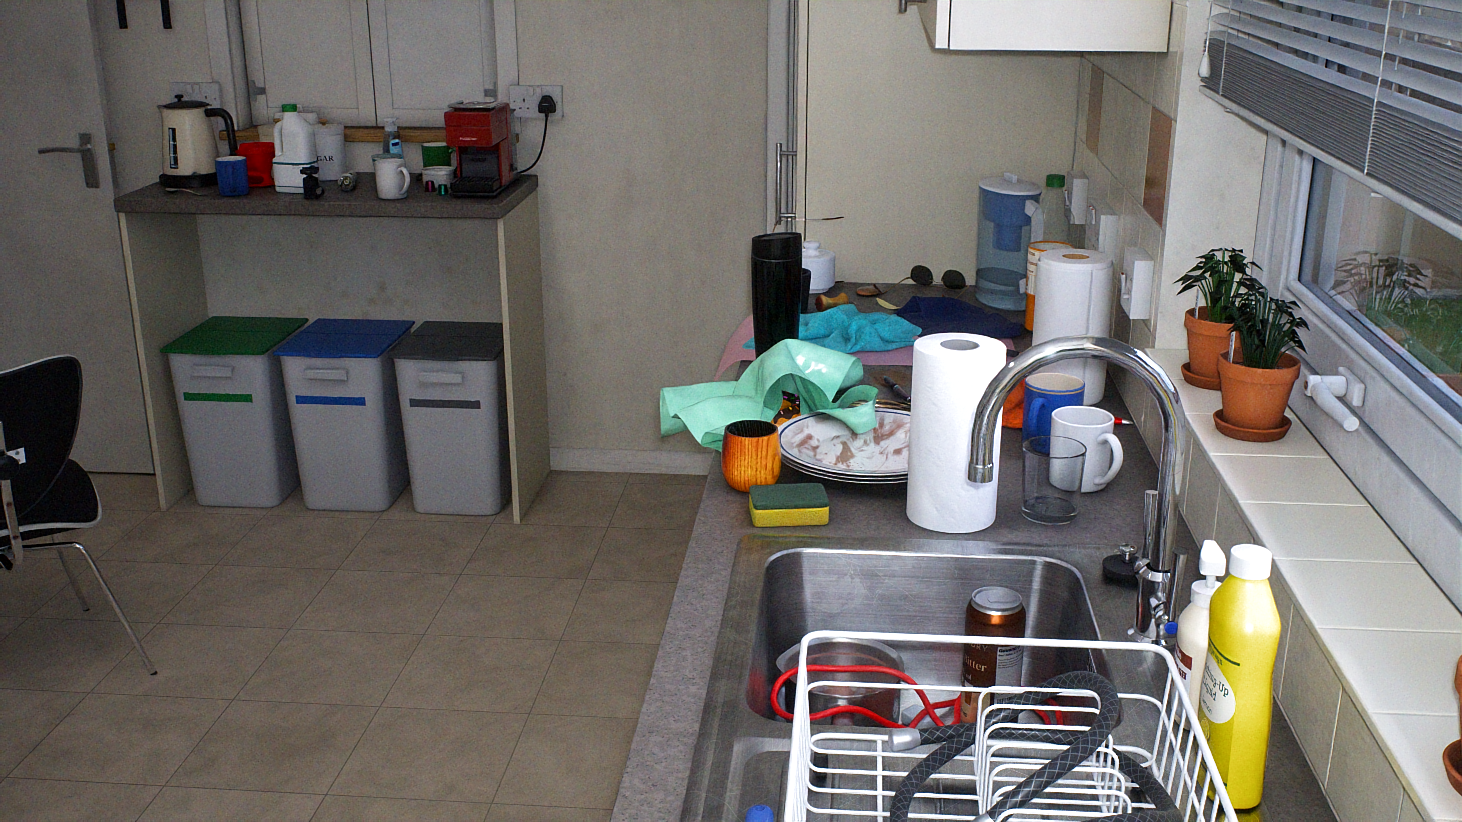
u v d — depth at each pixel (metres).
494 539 3.957
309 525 4.045
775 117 3.426
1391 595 1.305
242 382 4.014
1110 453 1.902
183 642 3.401
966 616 1.625
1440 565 1.319
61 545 3.095
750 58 4.000
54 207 4.134
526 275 4.047
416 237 4.251
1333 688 1.244
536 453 4.238
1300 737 1.331
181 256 4.182
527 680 3.236
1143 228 2.144
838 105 2.872
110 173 4.087
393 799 2.804
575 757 2.943
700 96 4.046
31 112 4.047
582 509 4.153
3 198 4.139
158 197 3.833
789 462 1.941
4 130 4.071
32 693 3.179
